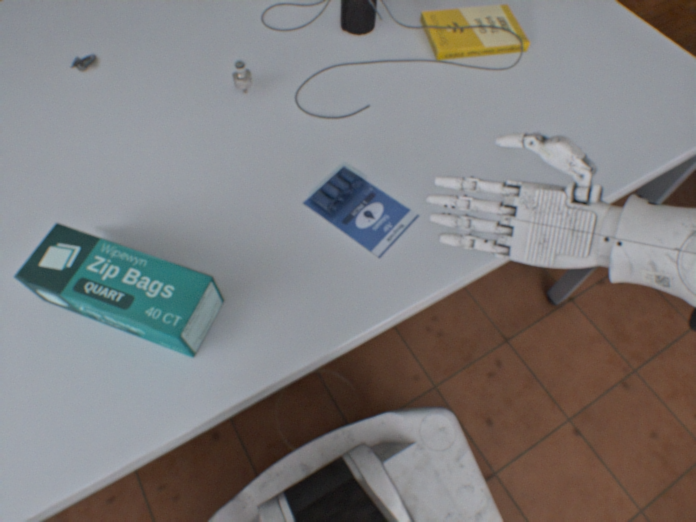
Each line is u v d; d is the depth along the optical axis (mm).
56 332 534
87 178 645
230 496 1120
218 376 514
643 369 1296
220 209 623
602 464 1172
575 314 1374
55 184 638
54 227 531
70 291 492
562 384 1271
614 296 1406
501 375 1280
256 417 1212
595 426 1218
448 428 846
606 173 669
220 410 496
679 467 1171
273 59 774
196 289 497
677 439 1205
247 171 656
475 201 492
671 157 687
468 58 786
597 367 1296
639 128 715
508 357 1306
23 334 532
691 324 419
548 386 1267
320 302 560
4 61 761
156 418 490
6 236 596
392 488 716
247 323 545
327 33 811
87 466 466
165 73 753
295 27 817
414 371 1281
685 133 712
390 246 599
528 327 1351
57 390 502
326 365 1284
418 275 581
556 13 855
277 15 833
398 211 626
